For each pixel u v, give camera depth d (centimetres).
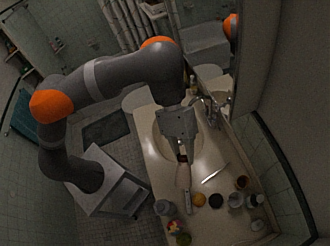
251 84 43.0
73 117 249.4
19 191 113.8
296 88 31.5
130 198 143.6
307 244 27.8
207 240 69.6
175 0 50.7
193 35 52.9
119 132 224.9
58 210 154.0
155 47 37.7
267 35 29.7
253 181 76.5
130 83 42.1
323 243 21.8
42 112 42.9
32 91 182.5
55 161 70.8
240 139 81.9
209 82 59.5
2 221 79.6
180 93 45.8
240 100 48.1
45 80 47.7
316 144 28.9
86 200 98.8
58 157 72.8
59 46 218.7
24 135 143.1
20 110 143.0
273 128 48.9
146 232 150.9
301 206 36.8
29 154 146.9
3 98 128.5
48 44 198.3
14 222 91.2
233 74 38.5
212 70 51.3
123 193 147.8
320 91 23.6
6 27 109.2
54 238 125.4
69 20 192.4
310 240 28.2
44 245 108.1
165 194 88.8
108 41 242.1
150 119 118.1
